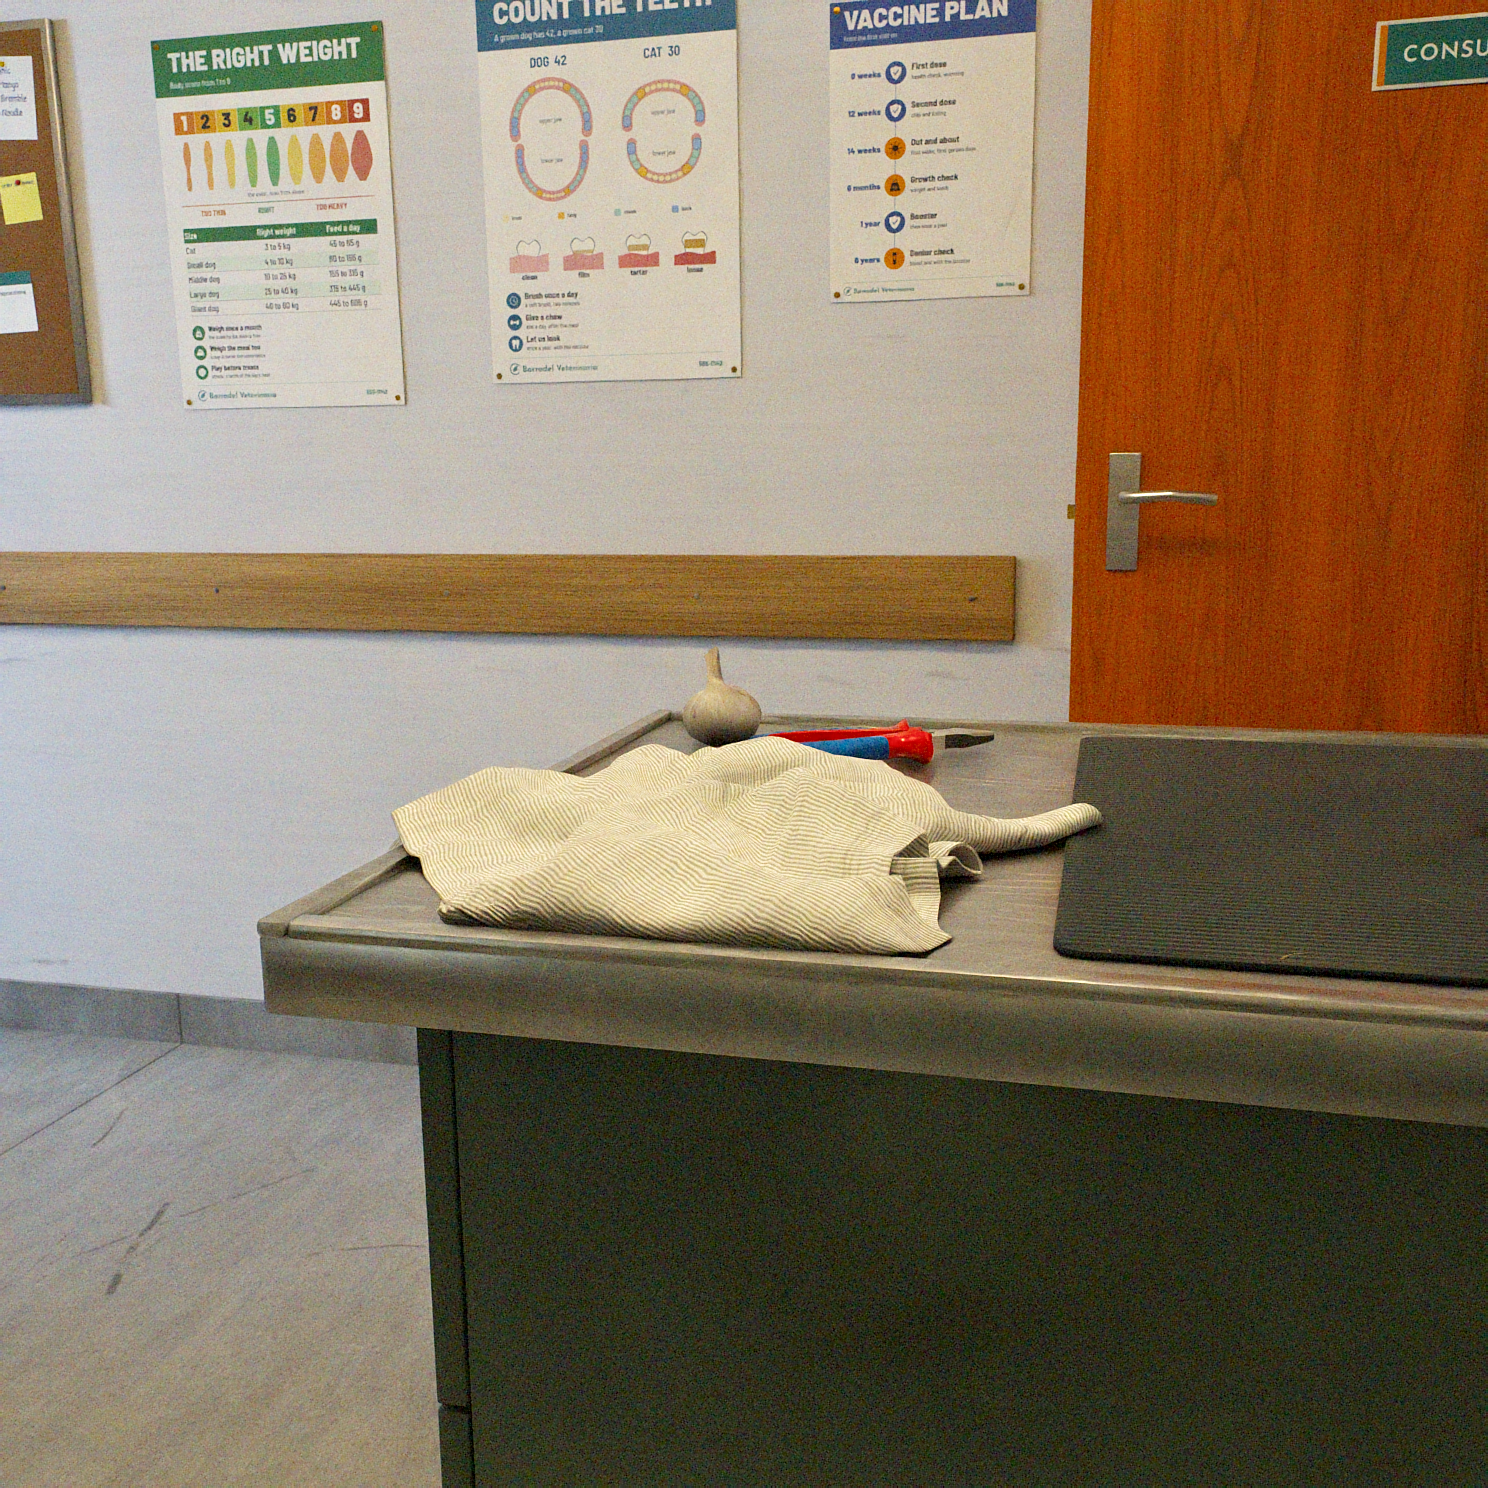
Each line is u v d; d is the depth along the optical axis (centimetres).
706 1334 69.7
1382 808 86.5
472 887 69.7
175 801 267.9
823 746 101.7
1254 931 64.4
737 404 227.8
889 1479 68.6
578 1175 69.8
